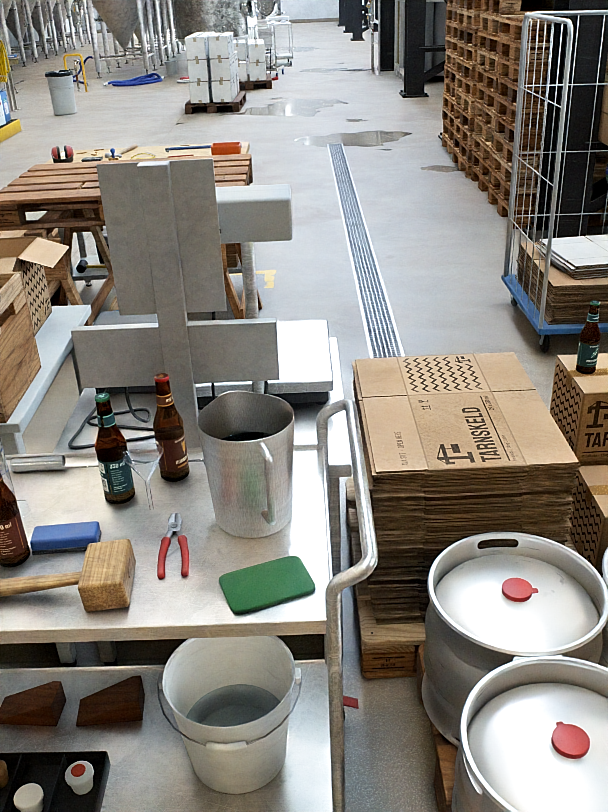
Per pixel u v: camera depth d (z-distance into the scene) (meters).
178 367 1.714
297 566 1.348
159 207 1.545
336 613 1.216
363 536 1.240
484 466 1.965
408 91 12.122
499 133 6.227
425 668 1.887
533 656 1.613
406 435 2.110
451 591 1.841
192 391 1.742
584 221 5.383
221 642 1.790
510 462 1.976
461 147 7.539
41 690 1.888
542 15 3.564
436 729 1.884
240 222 1.819
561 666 1.603
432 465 1.979
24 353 1.980
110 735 1.837
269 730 1.605
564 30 5.086
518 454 2.007
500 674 1.584
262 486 1.376
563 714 1.509
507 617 1.744
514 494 2.013
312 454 1.676
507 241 4.408
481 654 1.666
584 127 5.081
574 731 1.440
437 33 13.275
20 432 1.858
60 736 1.838
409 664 2.188
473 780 1.429
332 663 1.268
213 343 1.696
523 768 1.412
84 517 1.510
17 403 1.918
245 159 4.168
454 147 7.892
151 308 1.679
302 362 2.211
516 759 1.430
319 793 1.686
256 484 1.370
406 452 2.036
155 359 1.713
